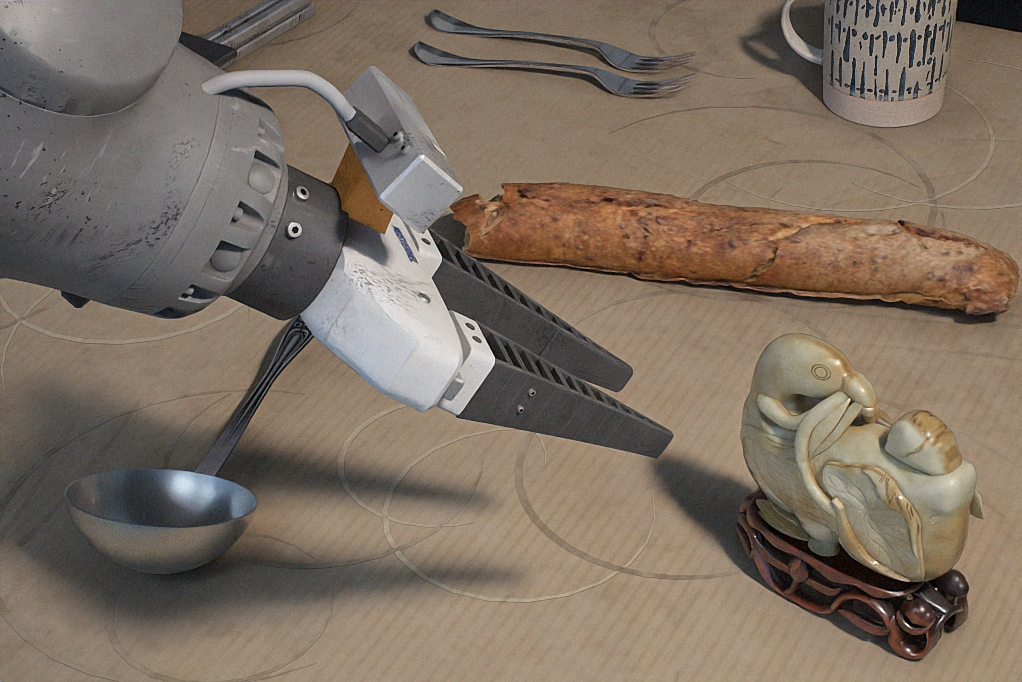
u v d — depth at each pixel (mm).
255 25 1535
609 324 1251
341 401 1197
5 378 1223
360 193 858
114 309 1277
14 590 1074
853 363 1214
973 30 1542
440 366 835
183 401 1201
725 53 1523
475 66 1512
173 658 1031
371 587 1069
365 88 884
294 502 1125
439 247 956
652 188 1375
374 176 837
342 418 1184
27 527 1114
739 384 1200
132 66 749
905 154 1401
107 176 778
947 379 1199
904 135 1422
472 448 1159
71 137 756
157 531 1027
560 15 1578
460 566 1081
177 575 1081
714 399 1189
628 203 1284
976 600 1053
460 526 1106
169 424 1184
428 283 876
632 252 1275
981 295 1225
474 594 1063
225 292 851
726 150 1412
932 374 1203
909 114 1425
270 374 1187
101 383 1217
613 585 1066
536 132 1438
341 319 844
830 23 1415
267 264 843
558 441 1162
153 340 1250
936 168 1386
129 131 777
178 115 795
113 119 765
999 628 1041
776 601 1053
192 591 1070
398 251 888
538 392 881
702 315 1257
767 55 1519
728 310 1260
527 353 896
